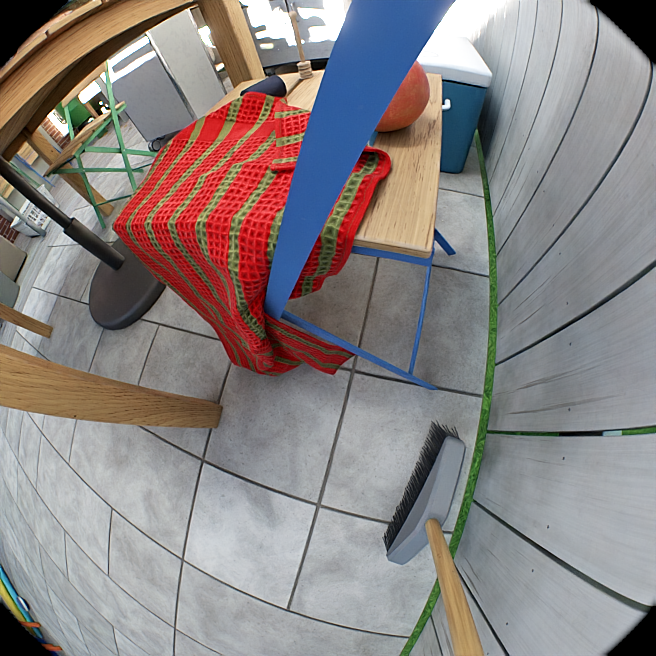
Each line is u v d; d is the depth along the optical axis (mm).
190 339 699
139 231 221
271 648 381
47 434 693
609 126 138
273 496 532
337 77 56
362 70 52
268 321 328
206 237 200
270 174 195
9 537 532
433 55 436
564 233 285
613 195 168
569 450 214
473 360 561
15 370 160
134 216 219
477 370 552
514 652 106
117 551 512
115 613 418
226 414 613
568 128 232
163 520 539
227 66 371
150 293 735
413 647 317
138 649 352
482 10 405
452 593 161
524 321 404
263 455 567
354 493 511
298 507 517
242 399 619
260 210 183
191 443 601
